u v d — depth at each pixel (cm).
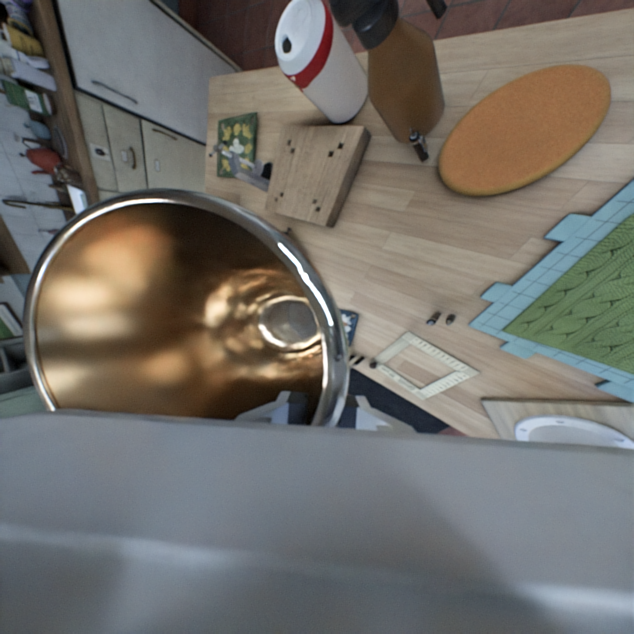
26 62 96.9
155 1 95.7
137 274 17.4
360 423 9.3
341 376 8.0
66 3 82.3
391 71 21.7
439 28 80.0
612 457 5.4
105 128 107.9
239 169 43.1
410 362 44.9
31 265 159.0
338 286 49.2
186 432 5.9
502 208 29.4
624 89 21.5
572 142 22.9
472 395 39.8
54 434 5.6
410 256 38.2
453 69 27.8
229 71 126.1
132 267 16.6
